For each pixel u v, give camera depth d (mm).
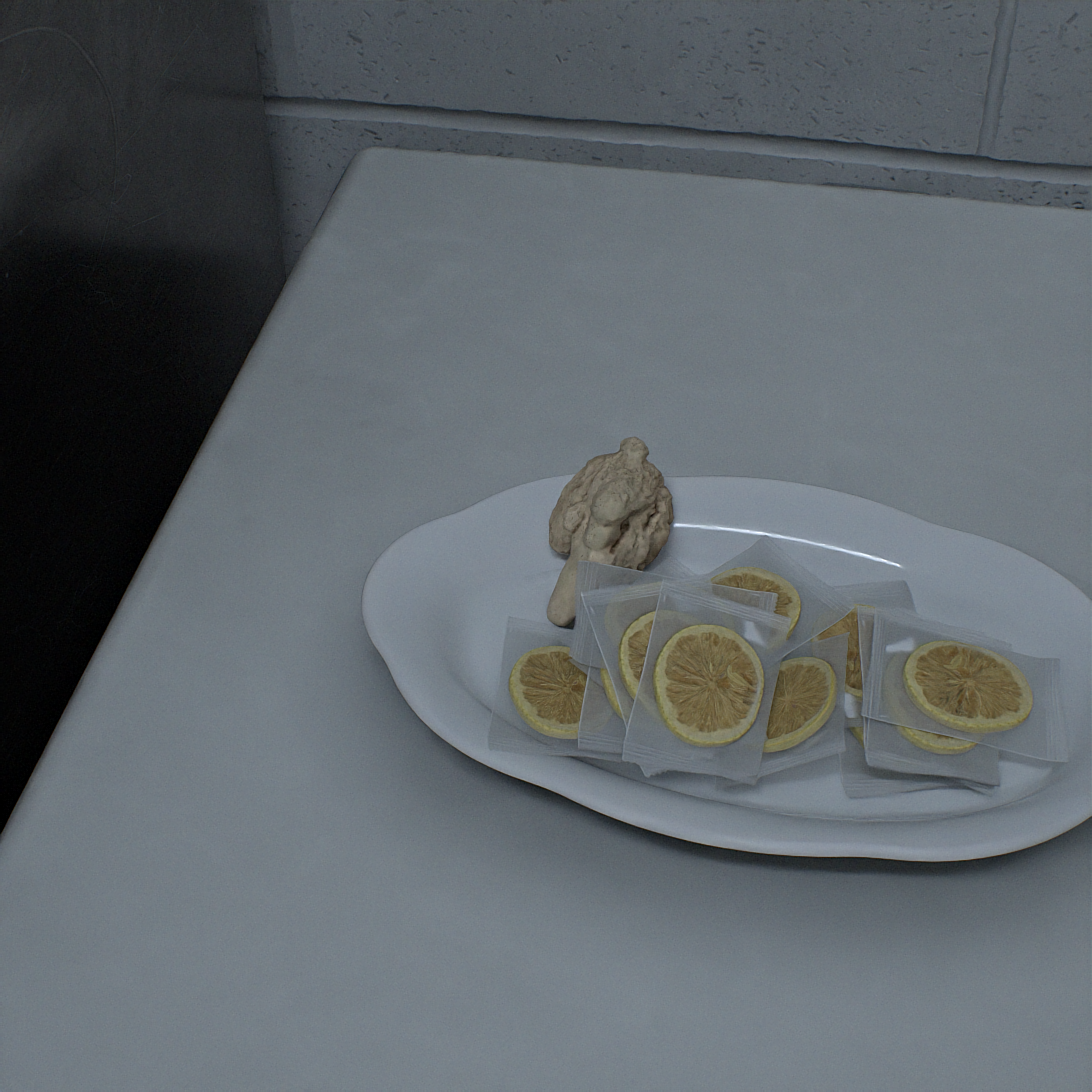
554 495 703
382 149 952
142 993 582
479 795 638
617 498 651
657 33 1046
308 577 719
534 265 871
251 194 1063
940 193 1078
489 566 692
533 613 689
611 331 832
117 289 890
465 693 643
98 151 849
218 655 689
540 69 1075
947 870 611
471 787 641
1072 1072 554
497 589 693
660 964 586
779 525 695
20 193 777
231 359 1063
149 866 618
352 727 662
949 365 809
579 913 601
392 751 654
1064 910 598
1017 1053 560
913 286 853
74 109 819
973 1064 557
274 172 1158
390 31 1077
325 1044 567
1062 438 772
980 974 581
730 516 699
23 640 833
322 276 868
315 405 797
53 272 818
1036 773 628
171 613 706
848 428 779
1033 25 999
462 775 645
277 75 1111
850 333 828
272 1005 578
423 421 788
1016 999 574
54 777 647
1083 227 887
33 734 855
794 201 907
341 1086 556
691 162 1096
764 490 701
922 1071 556
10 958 592
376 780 644
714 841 581
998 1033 565
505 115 1100
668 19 1039
